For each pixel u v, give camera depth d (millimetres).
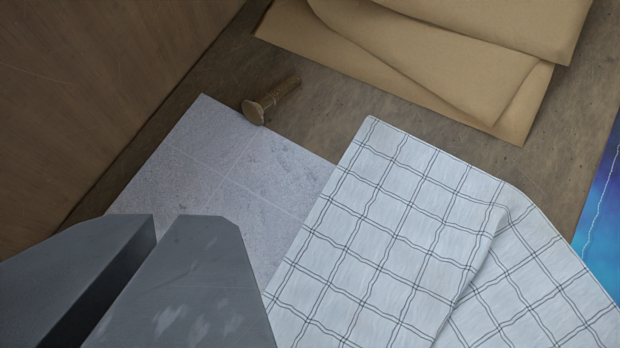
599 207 308
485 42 341
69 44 228
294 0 367
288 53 352
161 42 297
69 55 232
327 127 327
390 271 283
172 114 328
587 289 284
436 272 280
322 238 291
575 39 333
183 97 334
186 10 305
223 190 303
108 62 261
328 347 264
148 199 299
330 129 327
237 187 304
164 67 315
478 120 330
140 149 316
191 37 327
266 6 370
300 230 293
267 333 60
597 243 298
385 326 265
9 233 258
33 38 208
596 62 357
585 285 285
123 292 68
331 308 273
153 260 77
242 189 304
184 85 338
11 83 209
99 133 286
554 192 312
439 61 340
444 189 309
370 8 357
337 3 356
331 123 329
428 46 344
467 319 274
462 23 342
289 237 292
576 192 313
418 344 259
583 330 275
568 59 331
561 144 327
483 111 325
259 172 309
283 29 358
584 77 351
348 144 322
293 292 277
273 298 275
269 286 278
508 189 307
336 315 271
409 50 345
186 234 86
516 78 331
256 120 310
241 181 306
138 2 258
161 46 299
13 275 73
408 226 296
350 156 317
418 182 311
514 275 286
